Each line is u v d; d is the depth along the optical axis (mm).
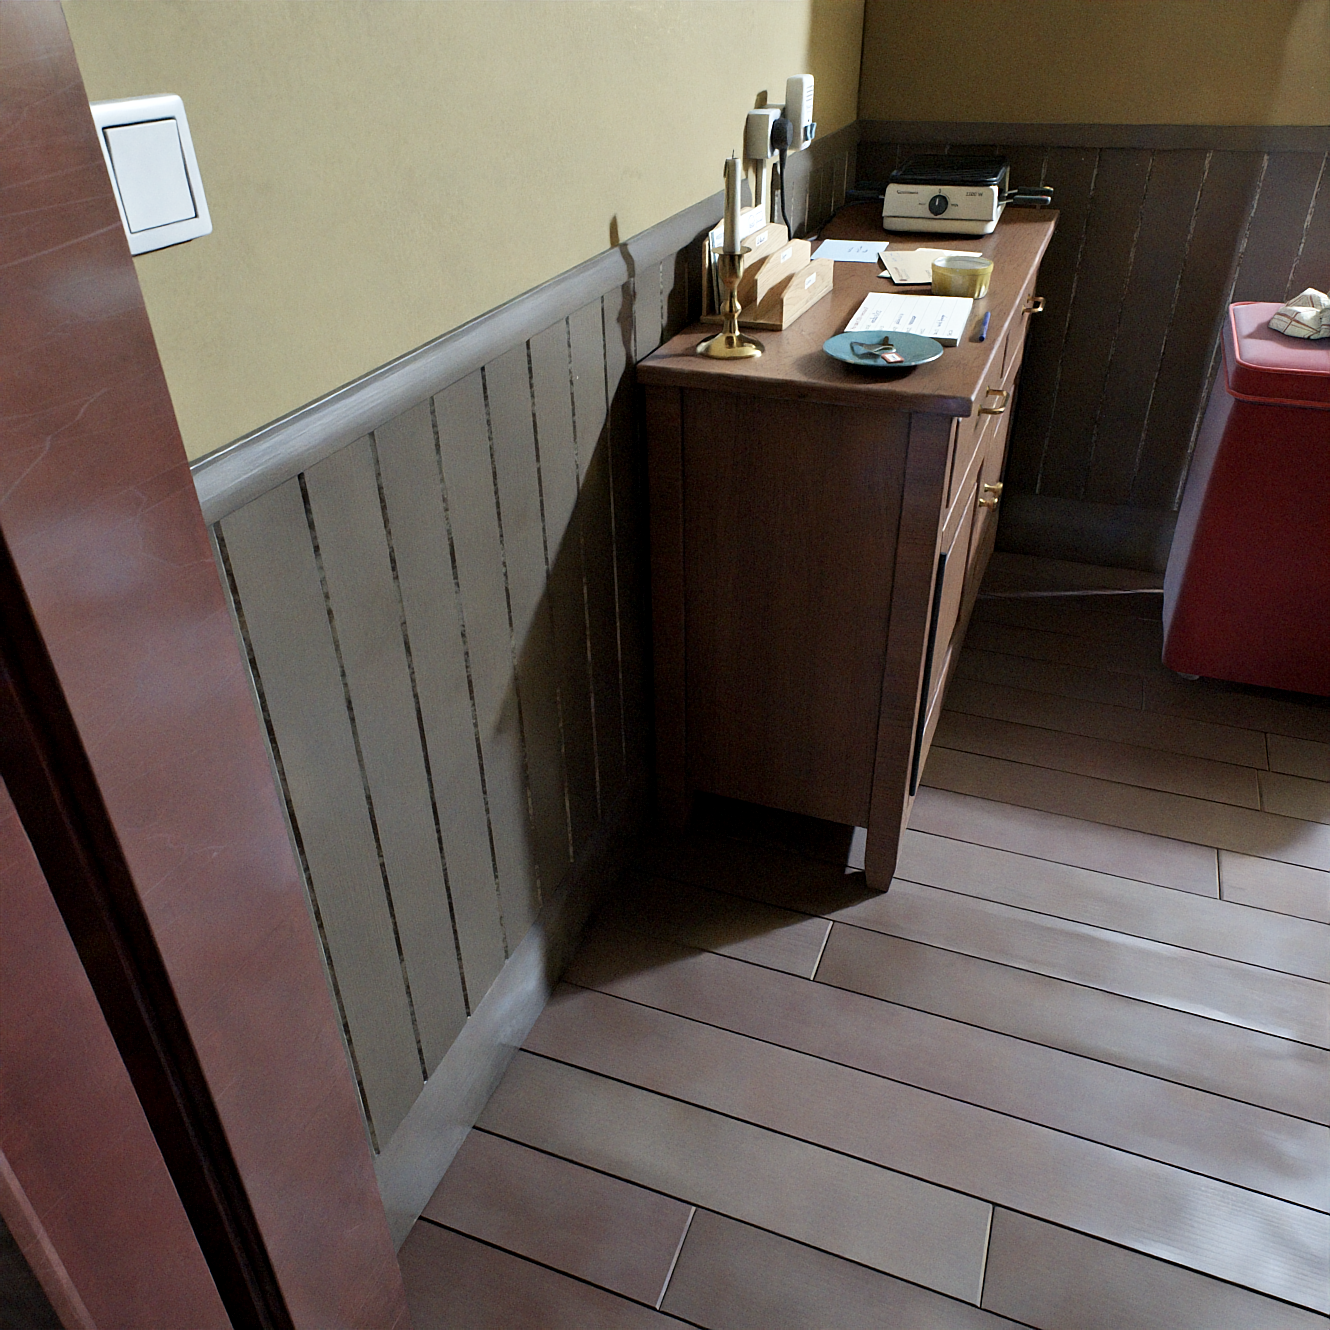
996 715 2128
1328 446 1885
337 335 891
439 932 1220
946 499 1413
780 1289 1216
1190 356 2354
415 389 978
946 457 1338
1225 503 1989
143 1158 681
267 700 874
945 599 1684
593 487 1393
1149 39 2116
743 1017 1526
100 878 655
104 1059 635
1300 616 2043
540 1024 1521
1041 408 2517
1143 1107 1401
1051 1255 1245
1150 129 2178
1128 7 2104
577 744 1498
